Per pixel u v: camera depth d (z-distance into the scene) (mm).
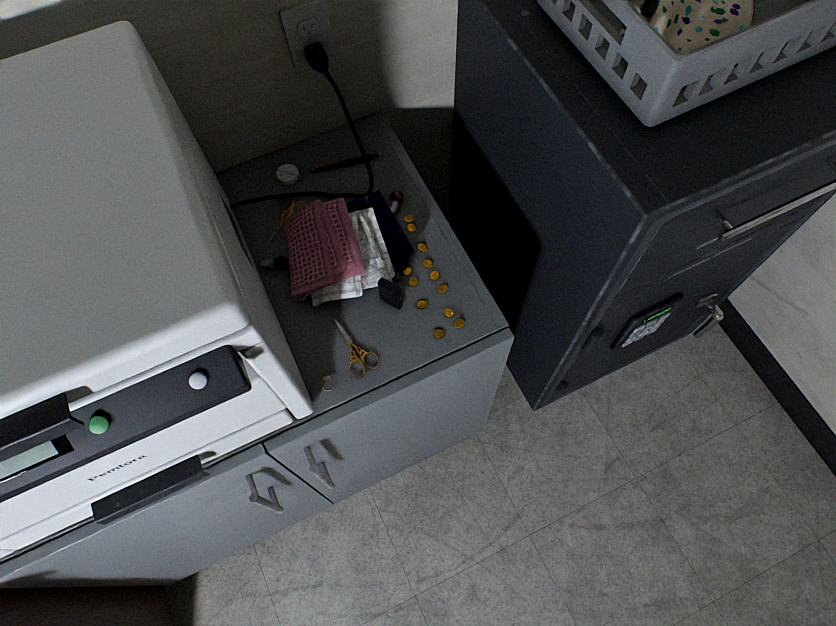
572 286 1000
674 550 1402
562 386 1374
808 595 1355
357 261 895
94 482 698
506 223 1164
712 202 789
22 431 491
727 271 1186
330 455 998
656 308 1141
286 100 979
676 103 749
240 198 1016
